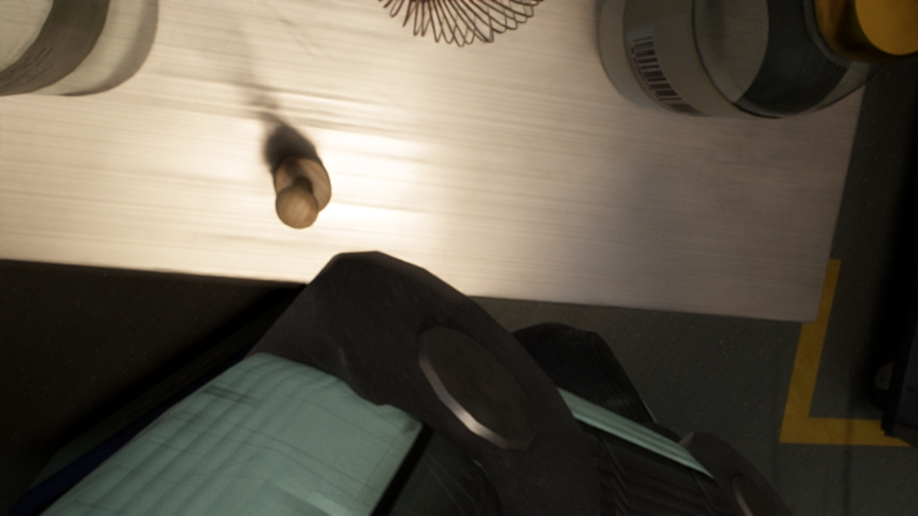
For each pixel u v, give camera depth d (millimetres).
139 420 952
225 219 350
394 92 351
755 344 1419
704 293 421
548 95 368
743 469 95
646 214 399
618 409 124
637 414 125
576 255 397
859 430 1541
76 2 208
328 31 336
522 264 391
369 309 53
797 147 407
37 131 322
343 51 340
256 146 344
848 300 1438
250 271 360
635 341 1357
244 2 325
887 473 1596
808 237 426
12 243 333
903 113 1342
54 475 950
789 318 440
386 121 354
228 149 341
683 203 402
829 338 1454
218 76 331
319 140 349
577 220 391
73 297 1115
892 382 1344
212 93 333
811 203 420
